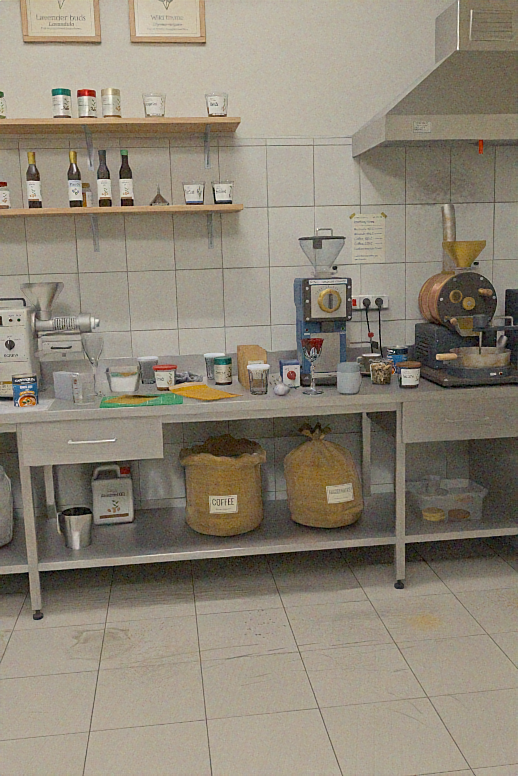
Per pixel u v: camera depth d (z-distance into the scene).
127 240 3.263
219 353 3.317
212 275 3.333
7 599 3.078
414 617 2.830
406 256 3.429
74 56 3.115
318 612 2.891
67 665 2.568
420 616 2.837
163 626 2.817
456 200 3.415
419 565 3.291
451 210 3.304
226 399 2.850
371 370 3.074
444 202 3.410
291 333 3.421
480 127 2.872
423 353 3.333
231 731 2.188
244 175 3.280
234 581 3.185
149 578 3.239
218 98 3.000
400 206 3.388
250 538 3.053
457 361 3.023
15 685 2.456
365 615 2.857
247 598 3.025
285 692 2.374
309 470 3.061
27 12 3.058
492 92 2.921
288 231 3.344
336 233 3.372
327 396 2.851
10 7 3.055
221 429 3.453
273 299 3.385
